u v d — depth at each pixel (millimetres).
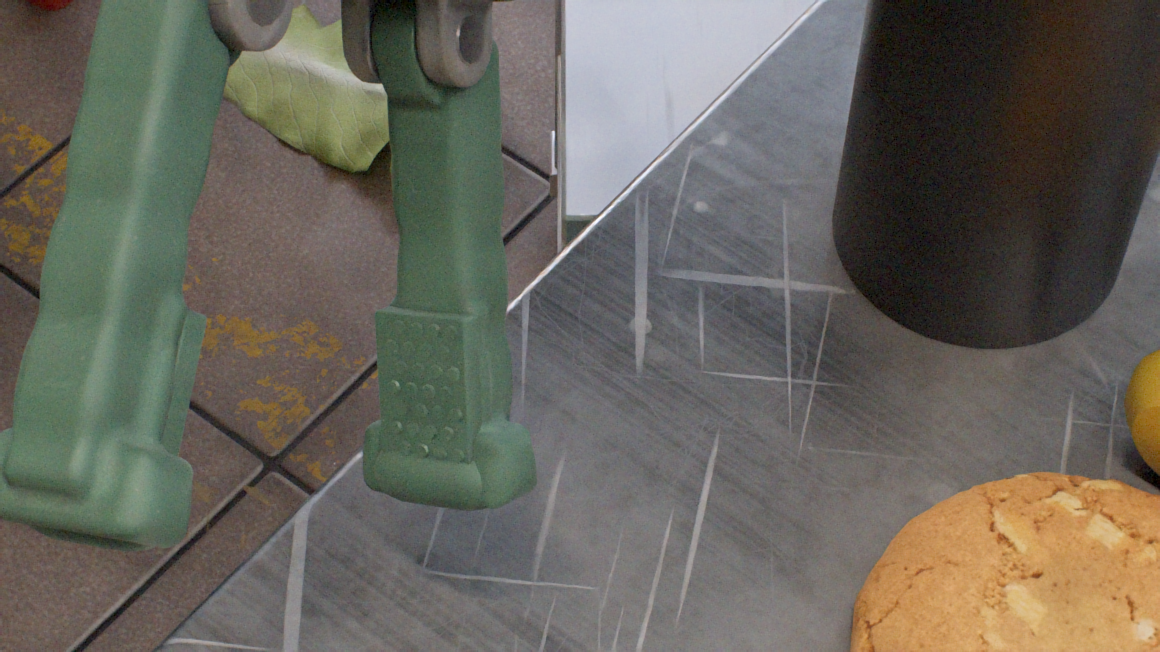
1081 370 541
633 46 818
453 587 504
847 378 538
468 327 460
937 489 521
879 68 499
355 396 1547
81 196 381
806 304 550
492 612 501
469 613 501
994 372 540
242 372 1556
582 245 559
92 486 371
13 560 1469
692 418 531
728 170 574
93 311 374
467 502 466
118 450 373
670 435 528
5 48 1720
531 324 545
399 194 464
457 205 458
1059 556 487
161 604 1453
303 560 507
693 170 573
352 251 1616
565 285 552
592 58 814
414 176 461
